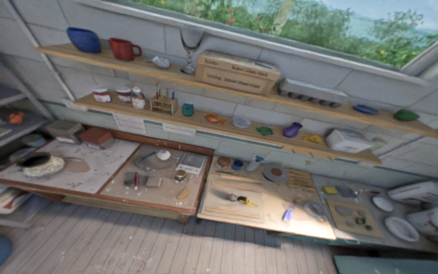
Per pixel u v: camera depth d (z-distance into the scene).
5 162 1.146
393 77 0.628
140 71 0.571
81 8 0.576
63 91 0.931
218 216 0.918
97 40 0.580
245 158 1.311
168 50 0.663
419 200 1.234
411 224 1.150
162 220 1.449
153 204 0.911
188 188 1.035
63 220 1.302
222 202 0.992
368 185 1.408
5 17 0.633
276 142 0.815
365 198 1.276
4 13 0.621
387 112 0.767
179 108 0.892
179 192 1.000
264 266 1.324
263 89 0.585
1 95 0.855
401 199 1.285
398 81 0.654
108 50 0.676
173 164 1.166
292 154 1.181
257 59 0.649
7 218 1.159
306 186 1.239
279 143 0.819
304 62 0.637
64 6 0.578
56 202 1.396
